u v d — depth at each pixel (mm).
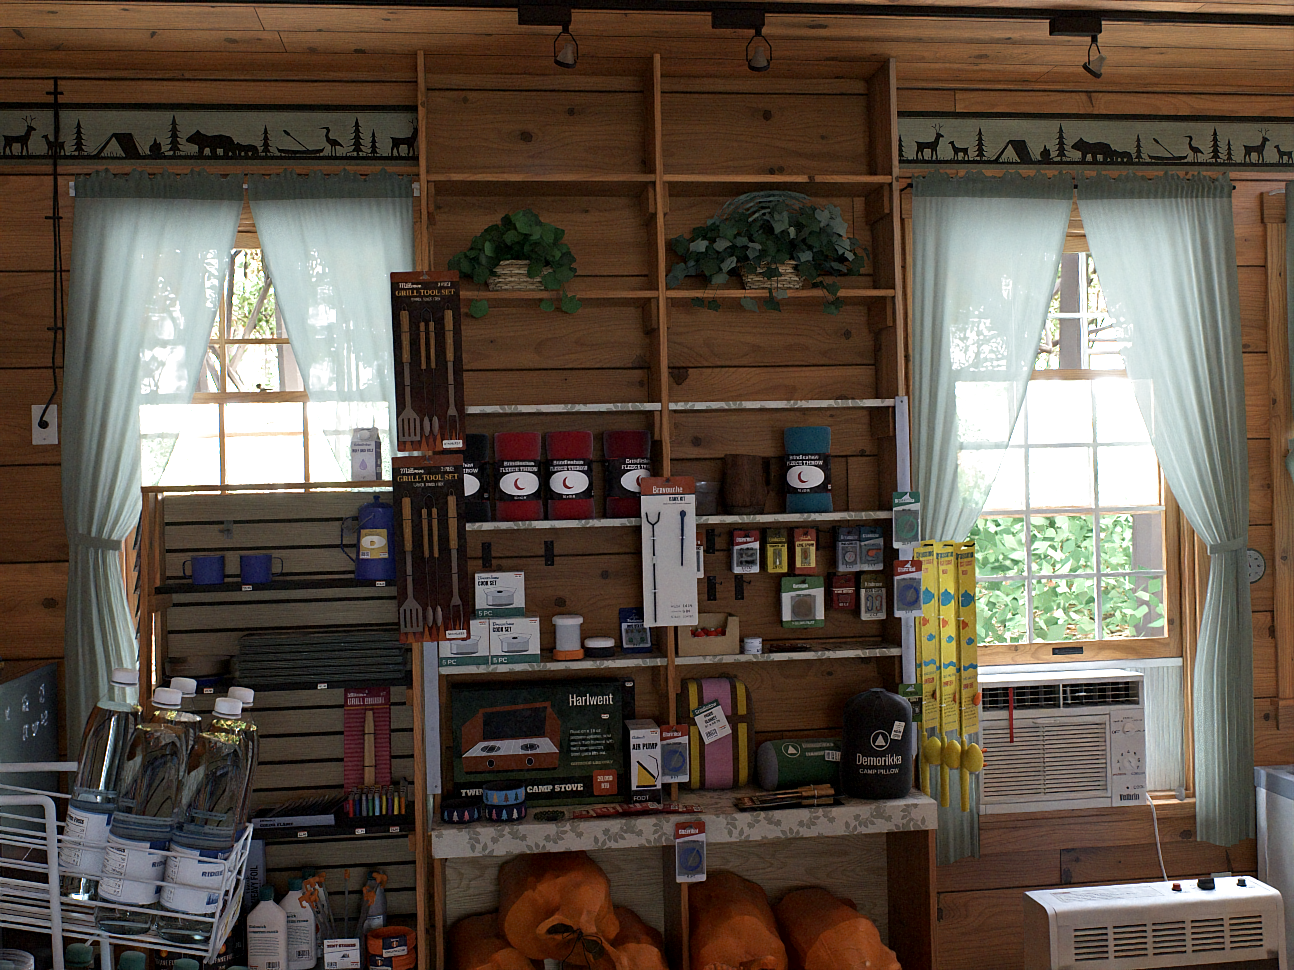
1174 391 4264
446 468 3660
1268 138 4408
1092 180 4224
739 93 4170
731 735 4029
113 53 3794
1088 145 4328
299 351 3944
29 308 3912
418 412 3799
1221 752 4272
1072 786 4220
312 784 3881
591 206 4109
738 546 4025
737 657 3937
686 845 3706
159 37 3672
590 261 4108
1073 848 4307
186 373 3898
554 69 4052
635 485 3944
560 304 4018
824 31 3765
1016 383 4192
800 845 4185
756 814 3744
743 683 4061
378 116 4042
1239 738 4271
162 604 3706
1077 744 4174
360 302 3976
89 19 3516
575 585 4096
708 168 4156
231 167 3988
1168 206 4260
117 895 1647
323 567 3889
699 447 4147
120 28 3592
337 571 3907
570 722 3880
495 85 4074
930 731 4155
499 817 3699
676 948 3872
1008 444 4193
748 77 4181
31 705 3589
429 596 3659
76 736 3862
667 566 3894
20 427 3907
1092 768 4228
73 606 3862
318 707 3897
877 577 4069
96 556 3870
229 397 4005
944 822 4153
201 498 3846
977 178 4177
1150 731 4384
